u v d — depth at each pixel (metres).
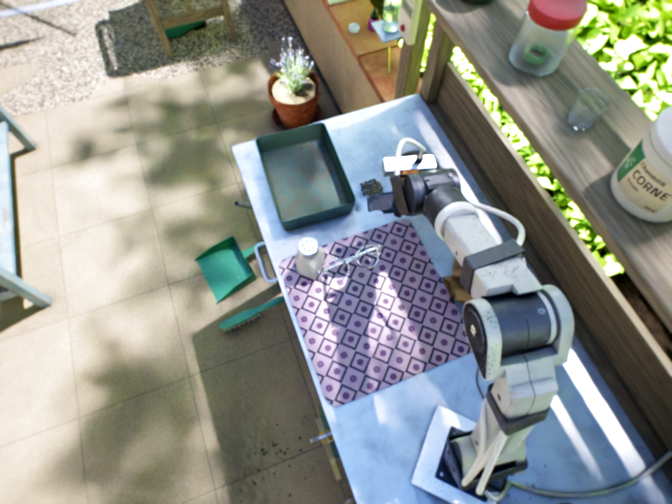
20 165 2.077
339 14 1.827
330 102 2.278
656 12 1.147
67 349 1.678
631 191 0.514
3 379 1.625
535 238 0.925
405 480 0.738
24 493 1.457
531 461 0.753
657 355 0.717
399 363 0.825
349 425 0.777
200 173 2.063
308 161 1.040
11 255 1.638
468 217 0.553
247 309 1.757
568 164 0.568
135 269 1.833
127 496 1.455
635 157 0.499
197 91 2.307
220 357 1.668
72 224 1.931
